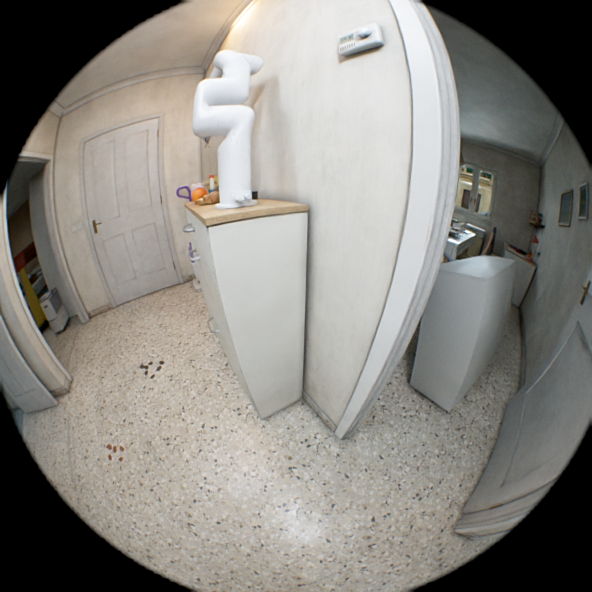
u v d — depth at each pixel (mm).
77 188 810
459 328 714
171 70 693
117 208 1287
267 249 492
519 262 1592
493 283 607
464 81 575
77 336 1137
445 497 391
